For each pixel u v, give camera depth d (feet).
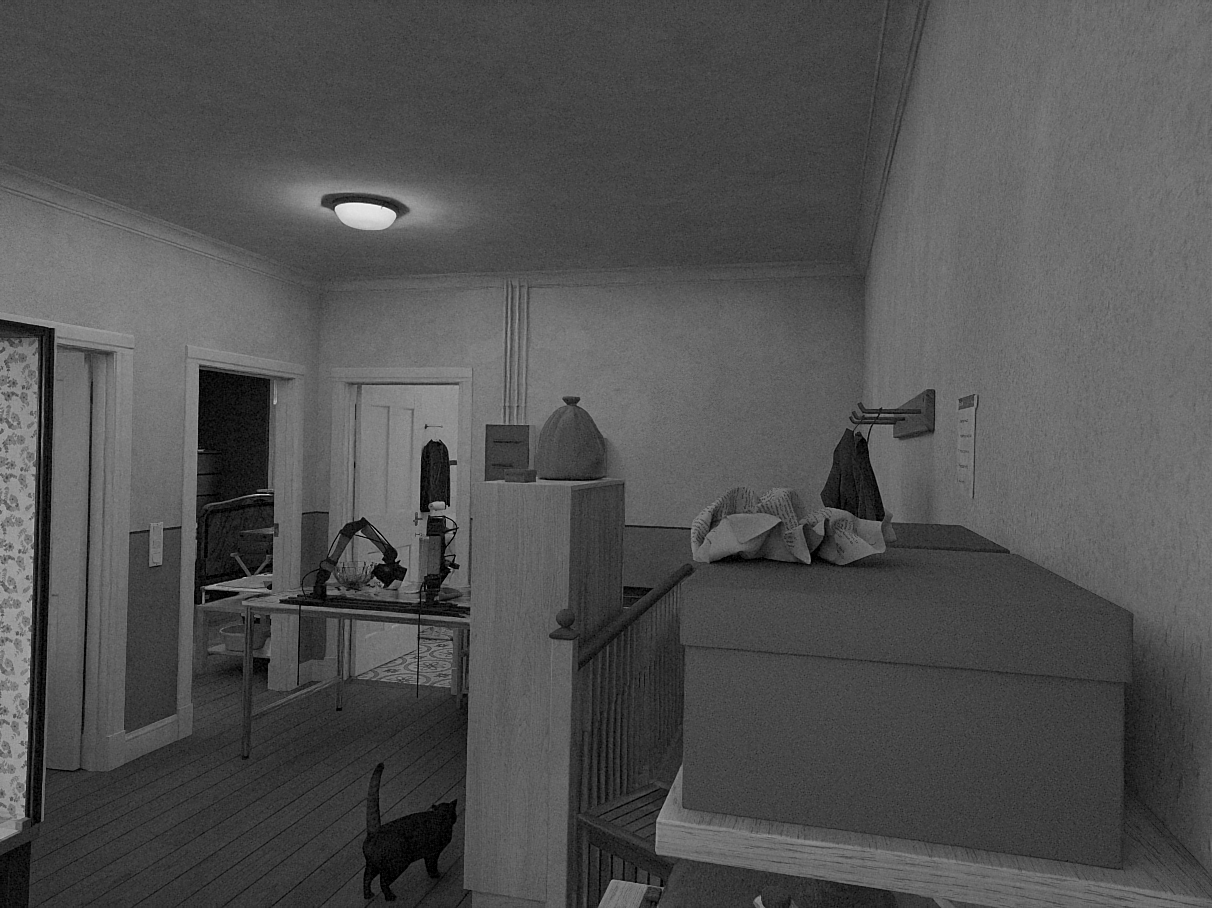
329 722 15.837
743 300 16.290
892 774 1.582
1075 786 1.506
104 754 13.374
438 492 23.631
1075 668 1.496
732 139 9.726
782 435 16.092
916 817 1.572
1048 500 2.570
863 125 9.255
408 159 10.649
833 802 1.609
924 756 1.568
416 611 13.108
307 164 10.947
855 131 9.427
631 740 11.702
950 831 1.557
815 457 15.936
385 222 12.693
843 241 14.238
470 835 9.474
